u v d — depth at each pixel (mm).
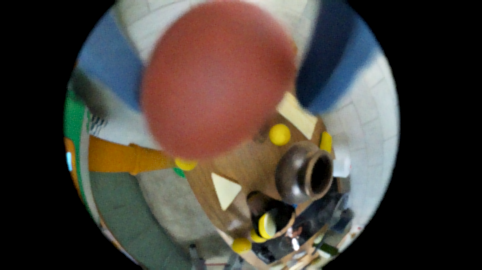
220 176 242
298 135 339
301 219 231
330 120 333
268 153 311
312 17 165
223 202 221
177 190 981
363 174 144
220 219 235
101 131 259
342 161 196
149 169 440
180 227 802
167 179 1006
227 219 236
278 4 162
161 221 780
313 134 347
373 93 88
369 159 124
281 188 197
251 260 158
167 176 1017
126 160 270
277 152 314
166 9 105
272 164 302
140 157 361
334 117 308
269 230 110
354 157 215
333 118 314
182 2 107
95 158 105
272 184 282
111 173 486
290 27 274
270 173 293
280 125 277
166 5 93
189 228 818
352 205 148
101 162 131
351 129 228
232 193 231
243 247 154
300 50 332
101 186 256
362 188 124
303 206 256
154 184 954
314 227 207
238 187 237
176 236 724
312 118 356
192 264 395
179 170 903
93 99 128
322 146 309
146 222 547
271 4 165
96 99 143
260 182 282
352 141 227
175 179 1021
